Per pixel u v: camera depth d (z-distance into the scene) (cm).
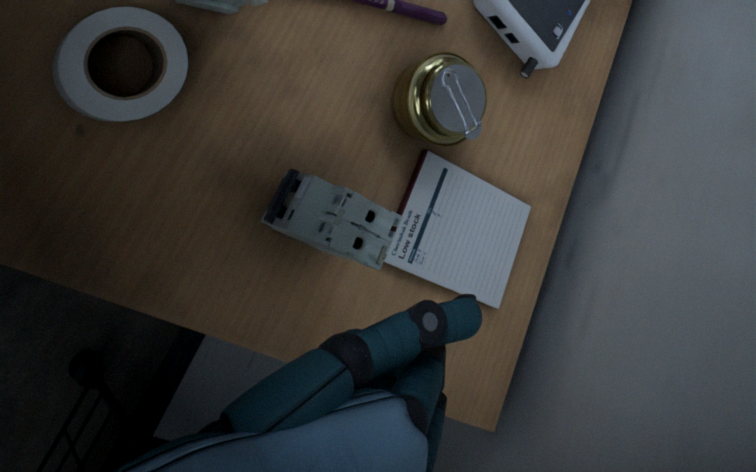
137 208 41.4
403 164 53.9
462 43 59.5
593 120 68.9
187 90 44.3
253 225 45.7
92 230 39.8
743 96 61.4
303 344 46.8
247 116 46.5
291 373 18.2
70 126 39.8
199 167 44.1
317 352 19.2
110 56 41.7
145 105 40.1
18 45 38.7
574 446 53.5
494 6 59.1
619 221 63.2
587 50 69.9
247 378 93.5
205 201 44.0
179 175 43.2
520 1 60.3
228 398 94.0
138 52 42.7
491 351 56.8
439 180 55.1
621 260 60.5
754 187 55.4
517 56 63.5
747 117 59.8
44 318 104.8
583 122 67.9
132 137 41.8
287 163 47.9
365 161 51.8
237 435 16.3
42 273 37.9
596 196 67.0
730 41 66.3
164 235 42.2
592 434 53.0
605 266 61.4
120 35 42.2
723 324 50.6
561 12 63.5
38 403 102.8
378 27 54.2
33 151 38.5
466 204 56.5
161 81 40.8
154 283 41.4
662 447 48.6
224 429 16.7
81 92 38.1
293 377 18.1
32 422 102.0
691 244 56.4
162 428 102.4
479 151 59.0
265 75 47.8
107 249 40.1
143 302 40.9
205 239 43.7
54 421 103.7
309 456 16.5
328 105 50.5
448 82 52.2
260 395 17.4
